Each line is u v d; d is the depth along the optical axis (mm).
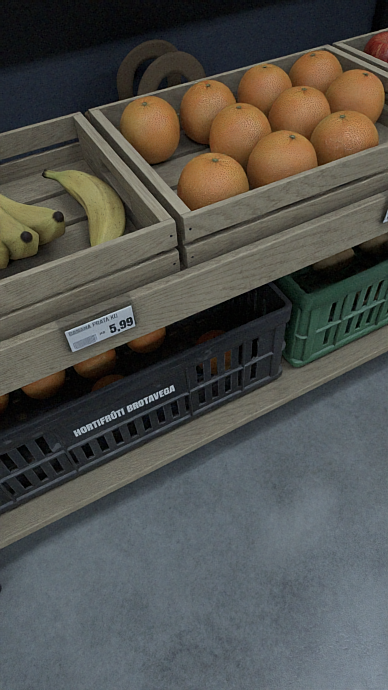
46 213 445
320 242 520
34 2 741
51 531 830
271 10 931
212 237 465
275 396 787
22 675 697
